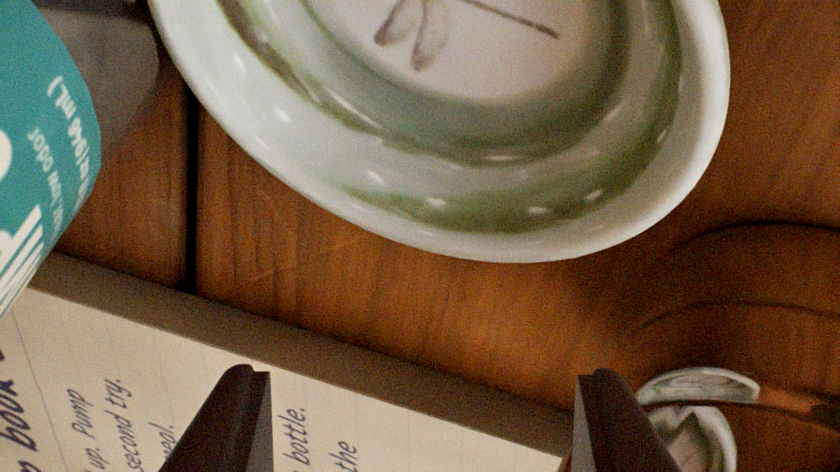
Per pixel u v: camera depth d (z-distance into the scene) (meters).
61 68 0.234
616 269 0.281
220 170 0.304
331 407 0.332
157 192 0.317
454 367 0.325
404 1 0.239
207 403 0.092
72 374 0.366
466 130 0.254
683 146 0.221
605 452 0.088
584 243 0.243
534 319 0.302
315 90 0.257
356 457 0.345
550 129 0.246
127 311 0.338
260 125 0.256
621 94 0.234
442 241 0.257
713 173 0.254
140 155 0.310
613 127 0.238
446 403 0.322
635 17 0.222
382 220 0.259
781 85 0.235
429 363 0.327
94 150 0.248
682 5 0.200
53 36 0.232
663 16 0.216
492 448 0.321
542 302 0.297
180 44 0.244
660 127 0.229
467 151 0.256
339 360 0.329
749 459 0.217
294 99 0.257
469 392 0.324
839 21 0.222
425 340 0.321
